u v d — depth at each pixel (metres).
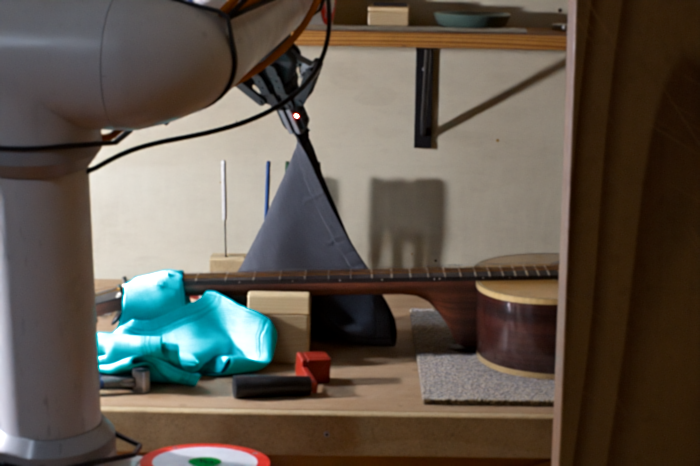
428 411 1.948
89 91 1.526
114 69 1.515
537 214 2.615
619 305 0.846
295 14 1.794
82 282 1.620
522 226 2.618
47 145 1.552
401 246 2.623
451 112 2.591
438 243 2.622
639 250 0.842
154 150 2.600
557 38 2.405
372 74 2.582
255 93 2.157
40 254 1.590
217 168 2.604
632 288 0.845
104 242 2.622
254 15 1.652
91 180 2.607
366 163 2.603
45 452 1.634
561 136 2.597
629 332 0.848
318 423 1.933
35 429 1.637
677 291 0.844
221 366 2.083
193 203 2.613
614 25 0.825
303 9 1.833
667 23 0.824
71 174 1.586
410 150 2.600
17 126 1.545
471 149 2.600
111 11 1.529
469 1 2.566
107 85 1.520
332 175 2.606
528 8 2.567
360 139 2.598
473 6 2.567
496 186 2.609
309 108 2.590
